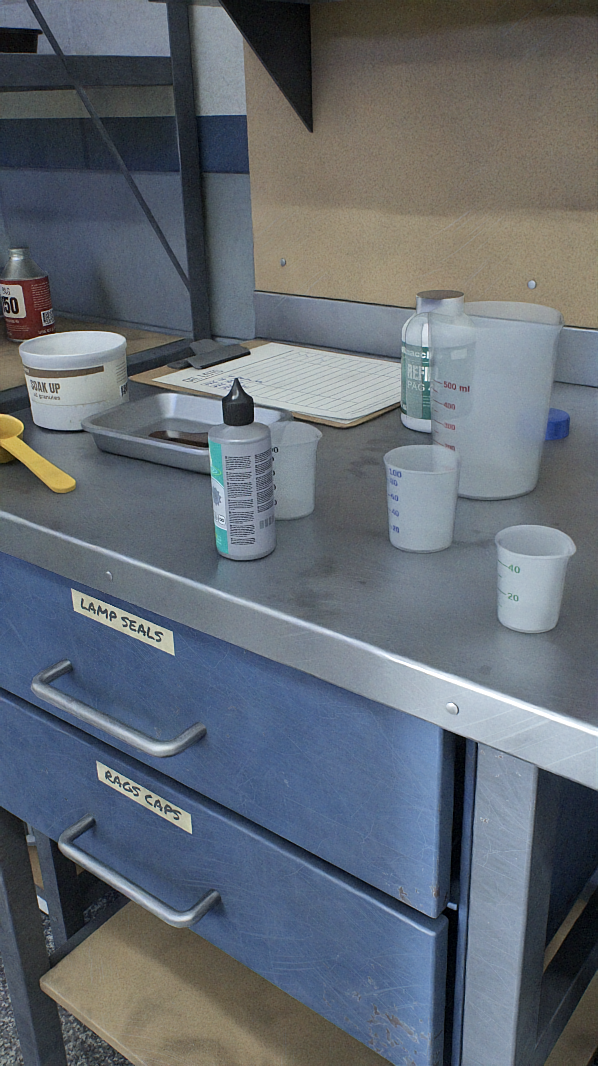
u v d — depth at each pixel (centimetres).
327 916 67.5
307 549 66.3
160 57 116.6
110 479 80.0
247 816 69.4
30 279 133.5
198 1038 106.9
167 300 139.4
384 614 57.7
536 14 91.3
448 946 69.2
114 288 145.5
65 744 82.6
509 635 55.0
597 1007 109.1
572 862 79.4
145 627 69.0
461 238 103.9
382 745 58.0
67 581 73.4
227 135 122.4
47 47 136.7
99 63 109.9
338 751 60.7
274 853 68.9
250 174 118.5
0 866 105.8
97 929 121.4
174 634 67.2
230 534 64.3
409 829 59.1
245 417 61.9
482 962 62.1
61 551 70.7
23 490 78.3
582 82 90.8
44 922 151.8
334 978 69.6
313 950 70.1
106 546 67.8
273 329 124.3
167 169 130.8
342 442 86.7
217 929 77.5
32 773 88.4
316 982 71.3
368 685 55.5
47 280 136.2
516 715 49.5
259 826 70.7
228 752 68.1
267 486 63.6
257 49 100.7
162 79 117.6
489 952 61.4
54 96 139.2
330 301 117.1
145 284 141.1
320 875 66.4
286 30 103.5
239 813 70.0
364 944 66.0
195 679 67.5
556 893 77.6
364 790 60.4
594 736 46.9
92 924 124.4
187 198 124.9
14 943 110.6
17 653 82.3
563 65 91.4
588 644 53.9
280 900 70.5
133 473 81.1
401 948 63.6
